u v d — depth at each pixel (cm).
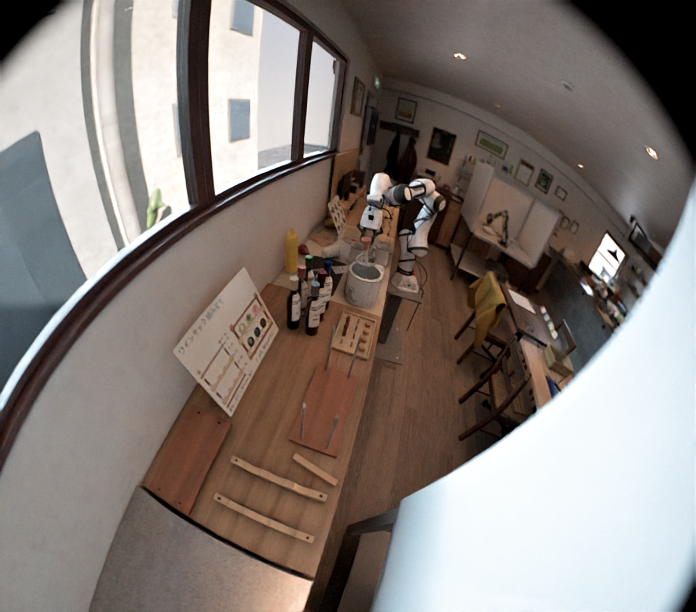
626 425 8.8
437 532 38.1
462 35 43.2
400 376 201.8
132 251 45.5
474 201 236.8
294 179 111.5
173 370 73.4
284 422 84.2
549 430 20.1
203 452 71.7
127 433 56.7
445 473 156.3
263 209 95.4
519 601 13.1
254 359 91.6
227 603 48.2
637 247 97.0
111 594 39.5
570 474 14.7
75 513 36.5
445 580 28.2
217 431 76.3
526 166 216.4
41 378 26.4
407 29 60.9
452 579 26.7
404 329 235.2
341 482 74.2
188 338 65.7
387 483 151.2
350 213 210.2
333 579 115.2
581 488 12.5
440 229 343.2
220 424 77.8
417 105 228.9
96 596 36.8
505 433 169.1
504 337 181.0
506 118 163.1
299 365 98.3
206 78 34.9
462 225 319.0
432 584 30.8
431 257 340.0
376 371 202.5
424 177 290.7
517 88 71.6
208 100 41.1
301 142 105.2
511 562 17.7
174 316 66.7
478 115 193.7
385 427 174.6
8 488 17.1
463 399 186.0
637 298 173.1
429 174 302.2
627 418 8.8
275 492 70.6
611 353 12.0
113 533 51.2
